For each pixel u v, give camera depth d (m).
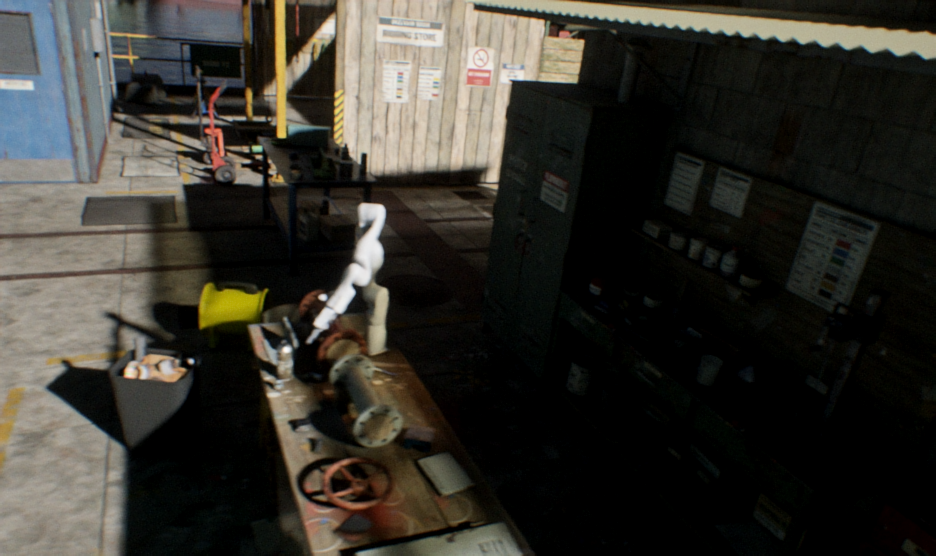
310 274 5.773
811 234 2.951
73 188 7.233
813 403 2.952
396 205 7.911
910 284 2.576
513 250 4.522
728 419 2.755
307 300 3.179
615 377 4.036
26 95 6.860
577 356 4.032
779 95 3.101
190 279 5.422
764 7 3.137
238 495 3.228
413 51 8.016
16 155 7.051
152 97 12.020
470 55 8.330
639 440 3.539
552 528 3.250
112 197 7.091
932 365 2.525
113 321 4.656
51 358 4.147
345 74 7.802
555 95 3.864
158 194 7.352
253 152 8.984
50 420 3.597
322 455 2.421
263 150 6.678
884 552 2.344
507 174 4.510
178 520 3.042
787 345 3.122
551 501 3.428
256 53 13.778
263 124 10.510
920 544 2.224
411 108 8.315
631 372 3.300
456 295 5.683
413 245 6.708
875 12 2.658
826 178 2.914
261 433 3.420
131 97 11.939
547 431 3.989
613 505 3.450
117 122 10.417
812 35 2.079
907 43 1.843
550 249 4.077
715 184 3.445
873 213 2.732
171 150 9.178
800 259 3.014
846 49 1.825
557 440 3.921
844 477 2.471
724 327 3.474
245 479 3.332
